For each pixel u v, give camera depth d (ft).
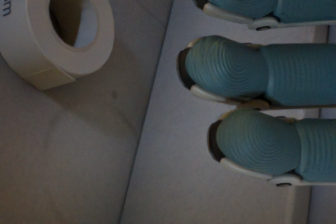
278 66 0.527
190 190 1.061
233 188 1.008
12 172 0.986
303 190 0.960
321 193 0.989
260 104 0.533
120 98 1.188
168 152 1.135
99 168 1.122
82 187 1.086
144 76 1.246
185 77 0.490
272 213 0.941
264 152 0.470
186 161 1.098
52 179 1.042
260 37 1.131
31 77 1.018
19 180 0.993
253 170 0.490
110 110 1.164
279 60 0.529
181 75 0.492
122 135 1.177
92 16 1.059
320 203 0.982
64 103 1.086
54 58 0.974
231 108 1.092
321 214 0.972
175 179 1.094
